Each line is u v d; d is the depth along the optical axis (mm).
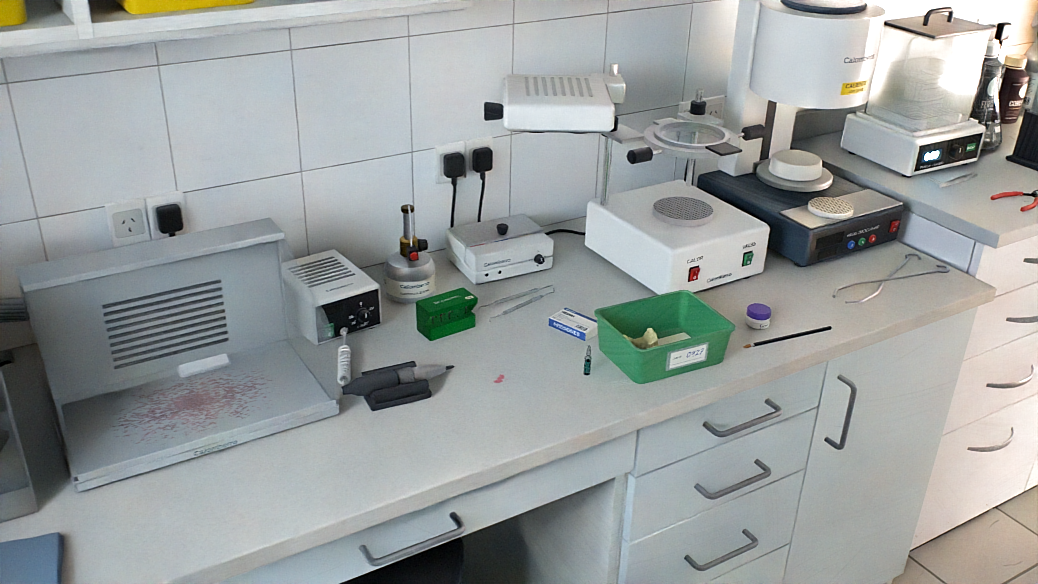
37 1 1252
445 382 1441
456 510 1306
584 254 1827
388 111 1655
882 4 2171
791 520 1765
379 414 1367
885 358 1700
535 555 1795
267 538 1146
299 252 1680
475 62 1702
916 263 1827
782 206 1832
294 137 1587
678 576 1651
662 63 1918
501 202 1857
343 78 1588
